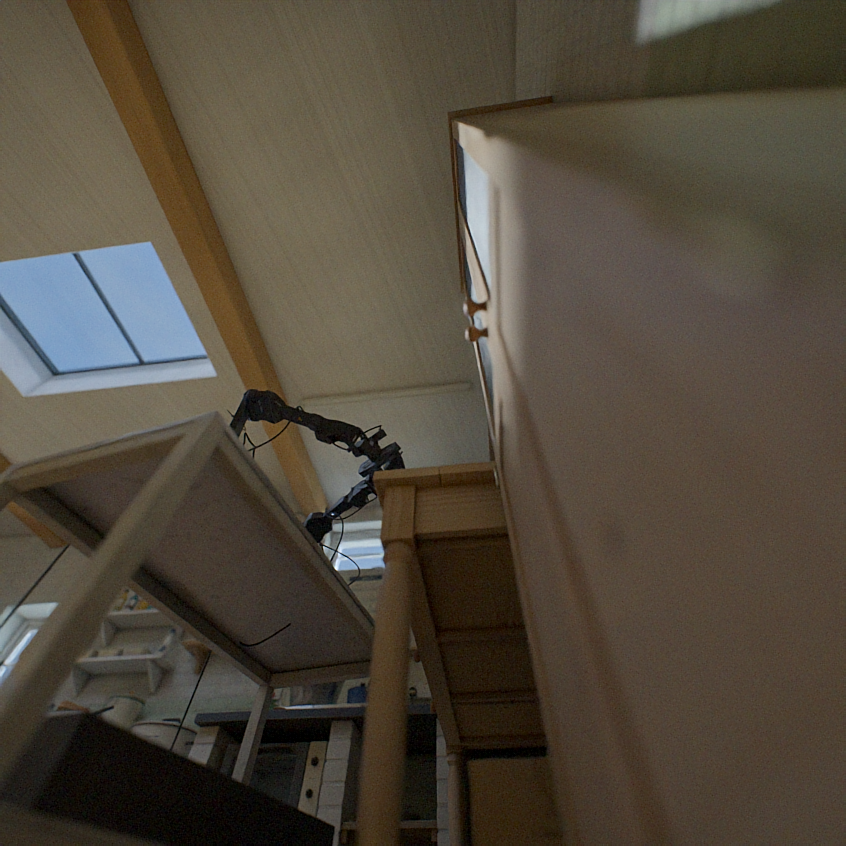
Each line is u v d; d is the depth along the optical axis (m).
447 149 2.071
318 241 2.339
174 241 2.344
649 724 0.189
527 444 0.427
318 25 1.799
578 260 0.208
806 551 0.091
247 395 1.201
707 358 0.110
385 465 1.410
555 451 0.327
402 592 0.735
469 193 1.014
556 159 0.239
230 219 2.272
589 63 1.022
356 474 3.454
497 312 0.594
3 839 0.343
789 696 0.100
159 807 0.552
